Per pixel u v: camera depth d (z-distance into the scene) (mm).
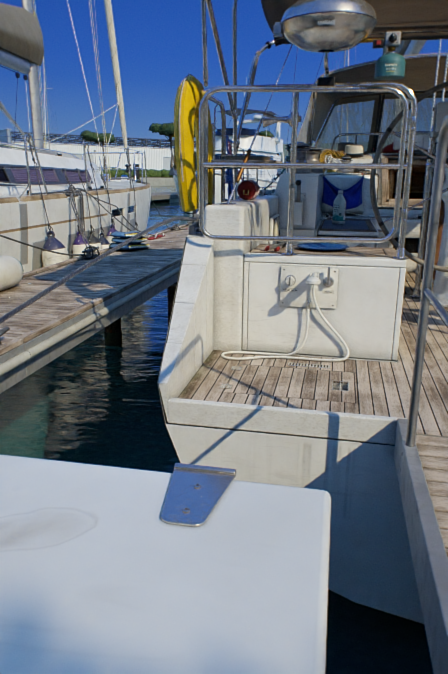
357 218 5037
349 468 1946
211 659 291
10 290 4061
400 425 1807
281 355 2641
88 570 354
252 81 4162
